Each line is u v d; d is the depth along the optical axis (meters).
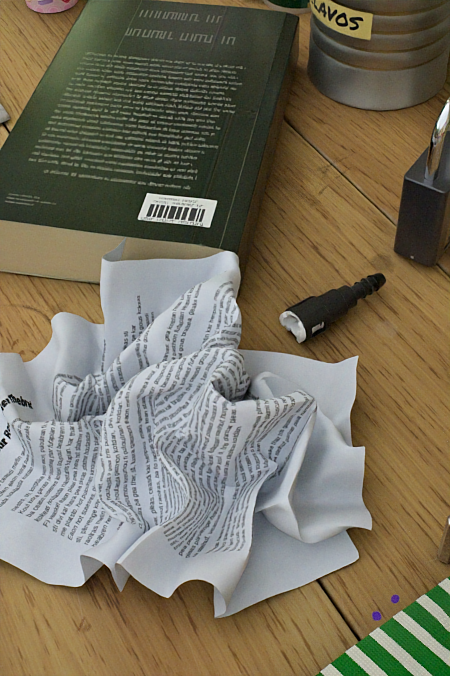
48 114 0.579
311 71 0.666
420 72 0.628
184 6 0.666
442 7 0.600
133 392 0.415
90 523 0.429
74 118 0.576
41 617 0.400
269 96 0.591
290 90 0.664
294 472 0.399
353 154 0.612
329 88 0.651
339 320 0.512
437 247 0.519
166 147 0.555
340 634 0.391
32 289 0.536
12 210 0.518
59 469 0.443
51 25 0.735
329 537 0.407
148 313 0.482
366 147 0.616
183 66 0.613
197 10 0.661
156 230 0.505
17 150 0.555
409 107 0.645
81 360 0.475
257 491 0.402
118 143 0.559
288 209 0.576
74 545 0.422
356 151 0.614
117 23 0.652
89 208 0.519
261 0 0.751
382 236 0.557
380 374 0.485
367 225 0.564
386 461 0.449
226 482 0.419
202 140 0.558
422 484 0.439
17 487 0.441
